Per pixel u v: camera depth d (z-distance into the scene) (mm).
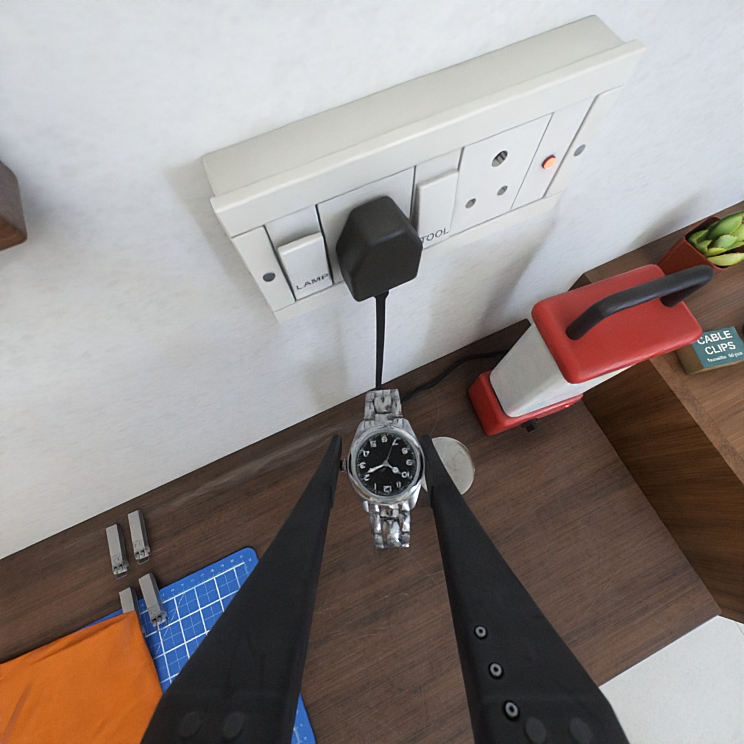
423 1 126
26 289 156
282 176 131
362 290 175
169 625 428
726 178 401
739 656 1083
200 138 133
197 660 89
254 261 156
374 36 129
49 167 121
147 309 196
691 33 193
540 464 477
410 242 157
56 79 103
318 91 137
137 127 122
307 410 476
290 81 130
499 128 150
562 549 445
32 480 312
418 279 298
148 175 137
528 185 197
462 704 400
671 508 500
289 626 97
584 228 353
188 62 113
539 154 178
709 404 416
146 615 432
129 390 256
